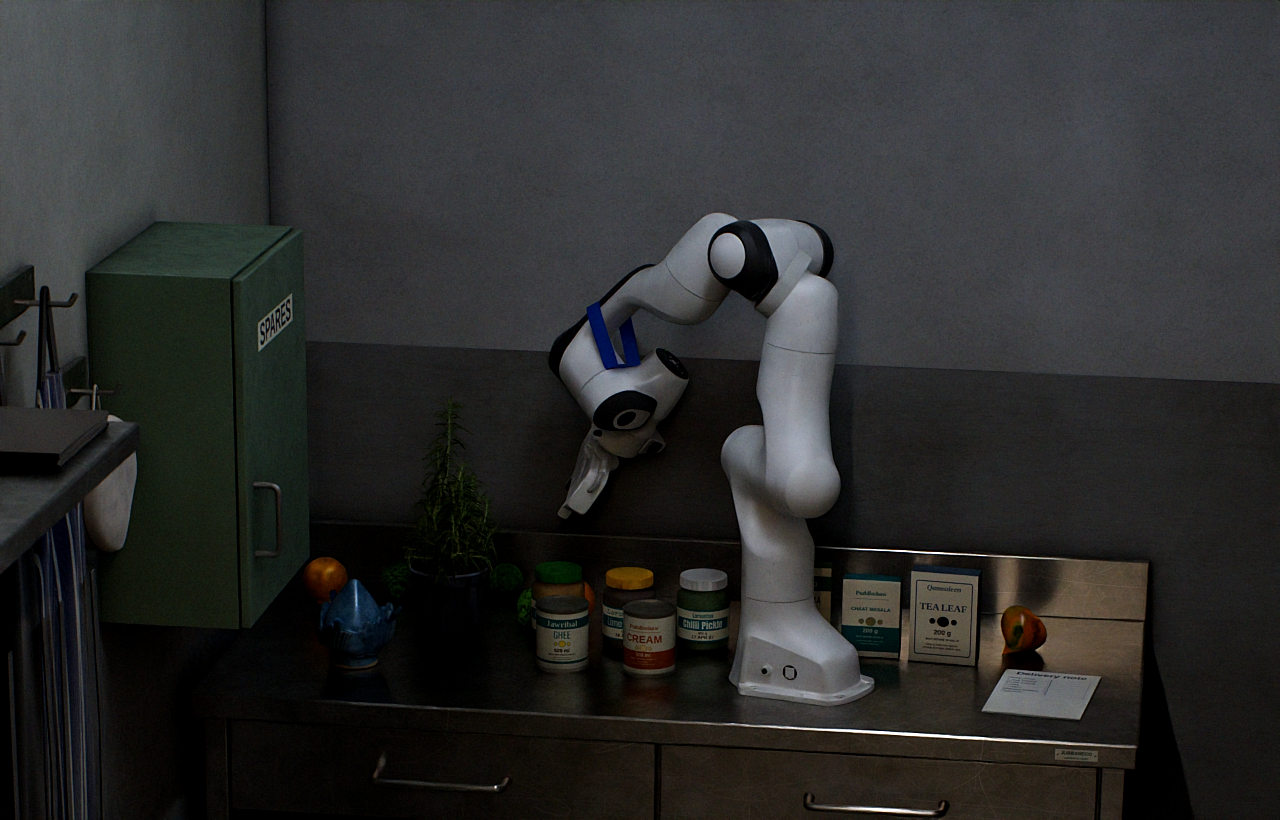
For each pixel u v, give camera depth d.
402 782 5.590
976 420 6.001
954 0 5.797
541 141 5.949
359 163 5.997
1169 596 6.053
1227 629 6.058
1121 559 6.025
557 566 5.880
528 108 5.935
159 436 5.094
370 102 5.964
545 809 5.624
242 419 5.072
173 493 5.118
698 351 6.025
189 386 5.067
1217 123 5.805
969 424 6.005
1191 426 5.960
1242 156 5.816
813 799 5.561
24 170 4.747
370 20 5.922
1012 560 6.037
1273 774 6.126
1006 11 5.792
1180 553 6.028
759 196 5.932
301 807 5.673
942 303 5.949
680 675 5.739
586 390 5.799
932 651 5.811
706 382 6.038
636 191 5.955
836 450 6.046
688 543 6.097
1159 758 6.142
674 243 5.974
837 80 5.859
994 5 5.791
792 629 5.637
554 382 6.070
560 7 5.877
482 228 6.006
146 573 5.160
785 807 5.574
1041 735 5.495
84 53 4.978
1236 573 6.027
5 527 3.918
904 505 6.061
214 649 5.838
